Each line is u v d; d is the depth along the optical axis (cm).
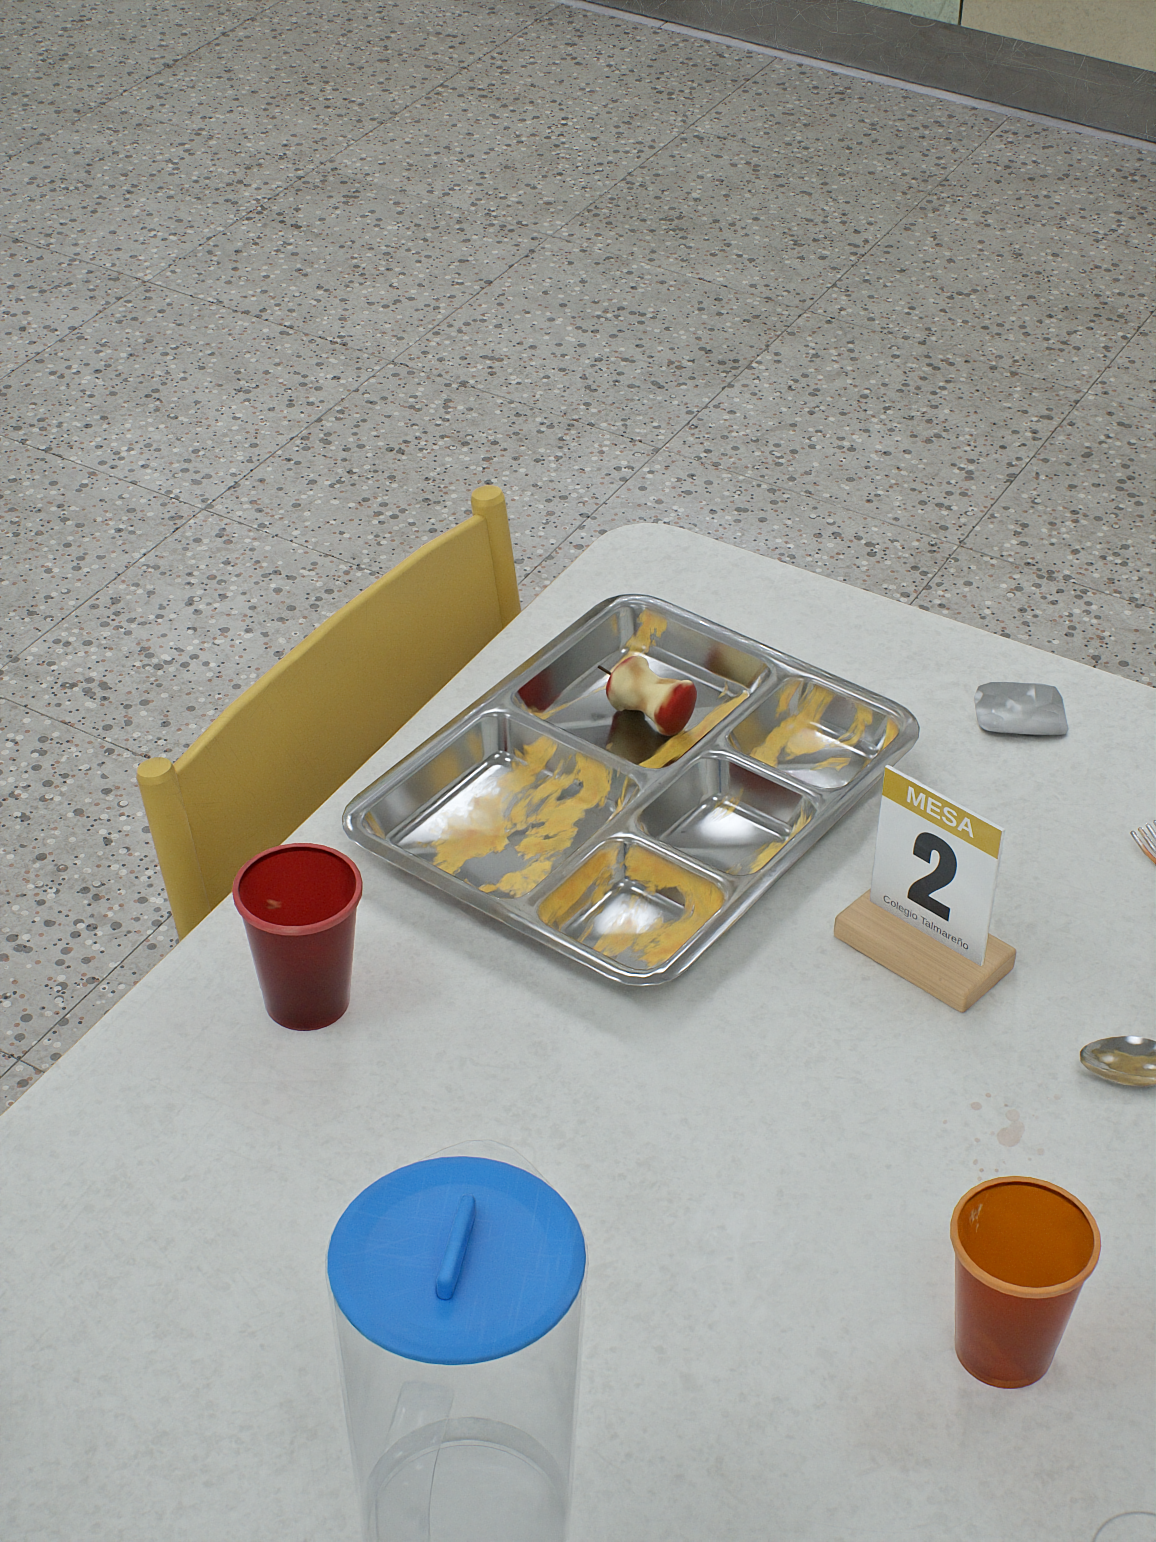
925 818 145.7
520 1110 141.7
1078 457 303.6
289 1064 144.3
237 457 301.7
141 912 239.6
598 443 305.0
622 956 151.5
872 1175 138.3
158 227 346.8
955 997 147.5
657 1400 126.6
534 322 327.6
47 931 237.5
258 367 318.0
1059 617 278.1
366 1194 108.6
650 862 155.0
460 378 316.4
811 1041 146.2
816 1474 123.3
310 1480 122.8
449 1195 108.9
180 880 159.0
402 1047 145.5
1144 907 155.3
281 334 324.5
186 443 304.0
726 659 171.7
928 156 366.2
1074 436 307.3
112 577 282.2
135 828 249.1
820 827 156.4
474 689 171.7
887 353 322.3
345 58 390.5
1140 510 294.8
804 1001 148.7
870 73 388.2
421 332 325.3
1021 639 274.9
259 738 162.9
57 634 273.8
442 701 170.6
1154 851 158.7
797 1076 144.0
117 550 286.4
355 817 156.6
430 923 153.6
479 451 303.3
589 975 150.2
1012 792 163.8
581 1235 107.0
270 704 163.0
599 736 167.8
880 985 149.8
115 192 354.8
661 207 352.9
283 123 372.5
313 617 276.7
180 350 321.1
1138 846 159.8
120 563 284.4
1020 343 324.6
